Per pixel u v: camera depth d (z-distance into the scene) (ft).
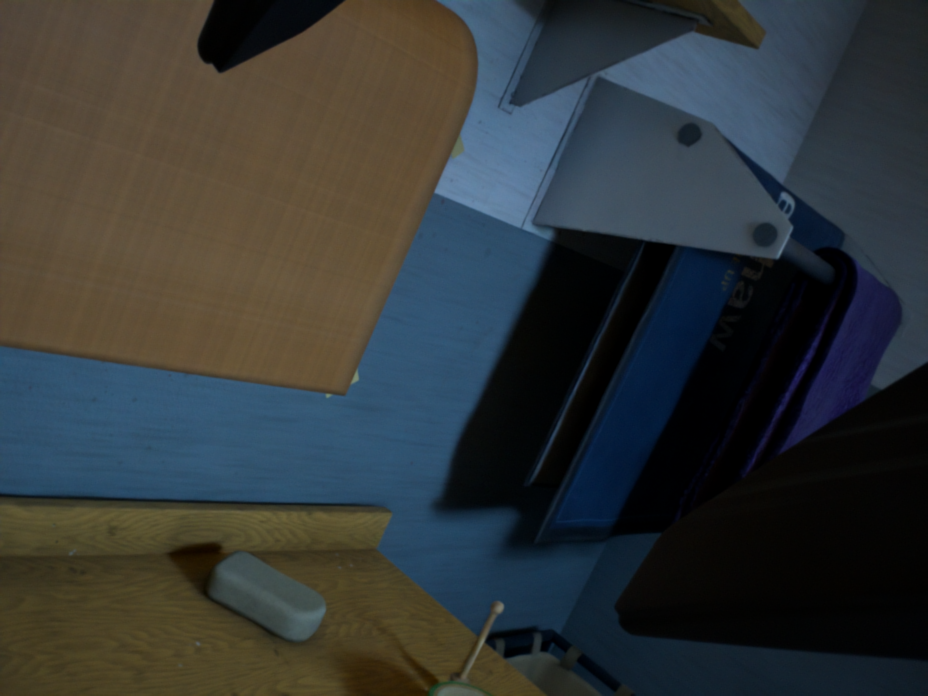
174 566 2.970
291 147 1.513
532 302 3.991
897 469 0.247
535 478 3.731
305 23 0.265
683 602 0.256
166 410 2.917
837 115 4.991
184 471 3.068
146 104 1.313
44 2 1.159
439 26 1.679
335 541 3.586
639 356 3.606
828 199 4.959
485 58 3.223
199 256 1.479
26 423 2.597
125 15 1.238
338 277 1.699
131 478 2.930
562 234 3.938
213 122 1.398
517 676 3.245
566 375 4.412
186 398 2.951
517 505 4.600
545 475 3.776
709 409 4.288
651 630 0.266
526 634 5.012
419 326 3.564
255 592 2.831
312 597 2.920
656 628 0.264
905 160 4.731
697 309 3.757
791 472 0.279
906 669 4.358
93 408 2.730
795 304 3.694
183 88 1.342
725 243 3.218
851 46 4.993
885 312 4.053
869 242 4.790
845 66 4.999
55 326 1.356
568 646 5.113
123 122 1.300
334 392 1.814
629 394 3.681
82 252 1.338
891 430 0.265
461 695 2.702
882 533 0.228
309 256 1.633
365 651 2.978
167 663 2.471
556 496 3.628
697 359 3.973
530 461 4.511
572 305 4.206
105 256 1.366
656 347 3.676
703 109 4.285
